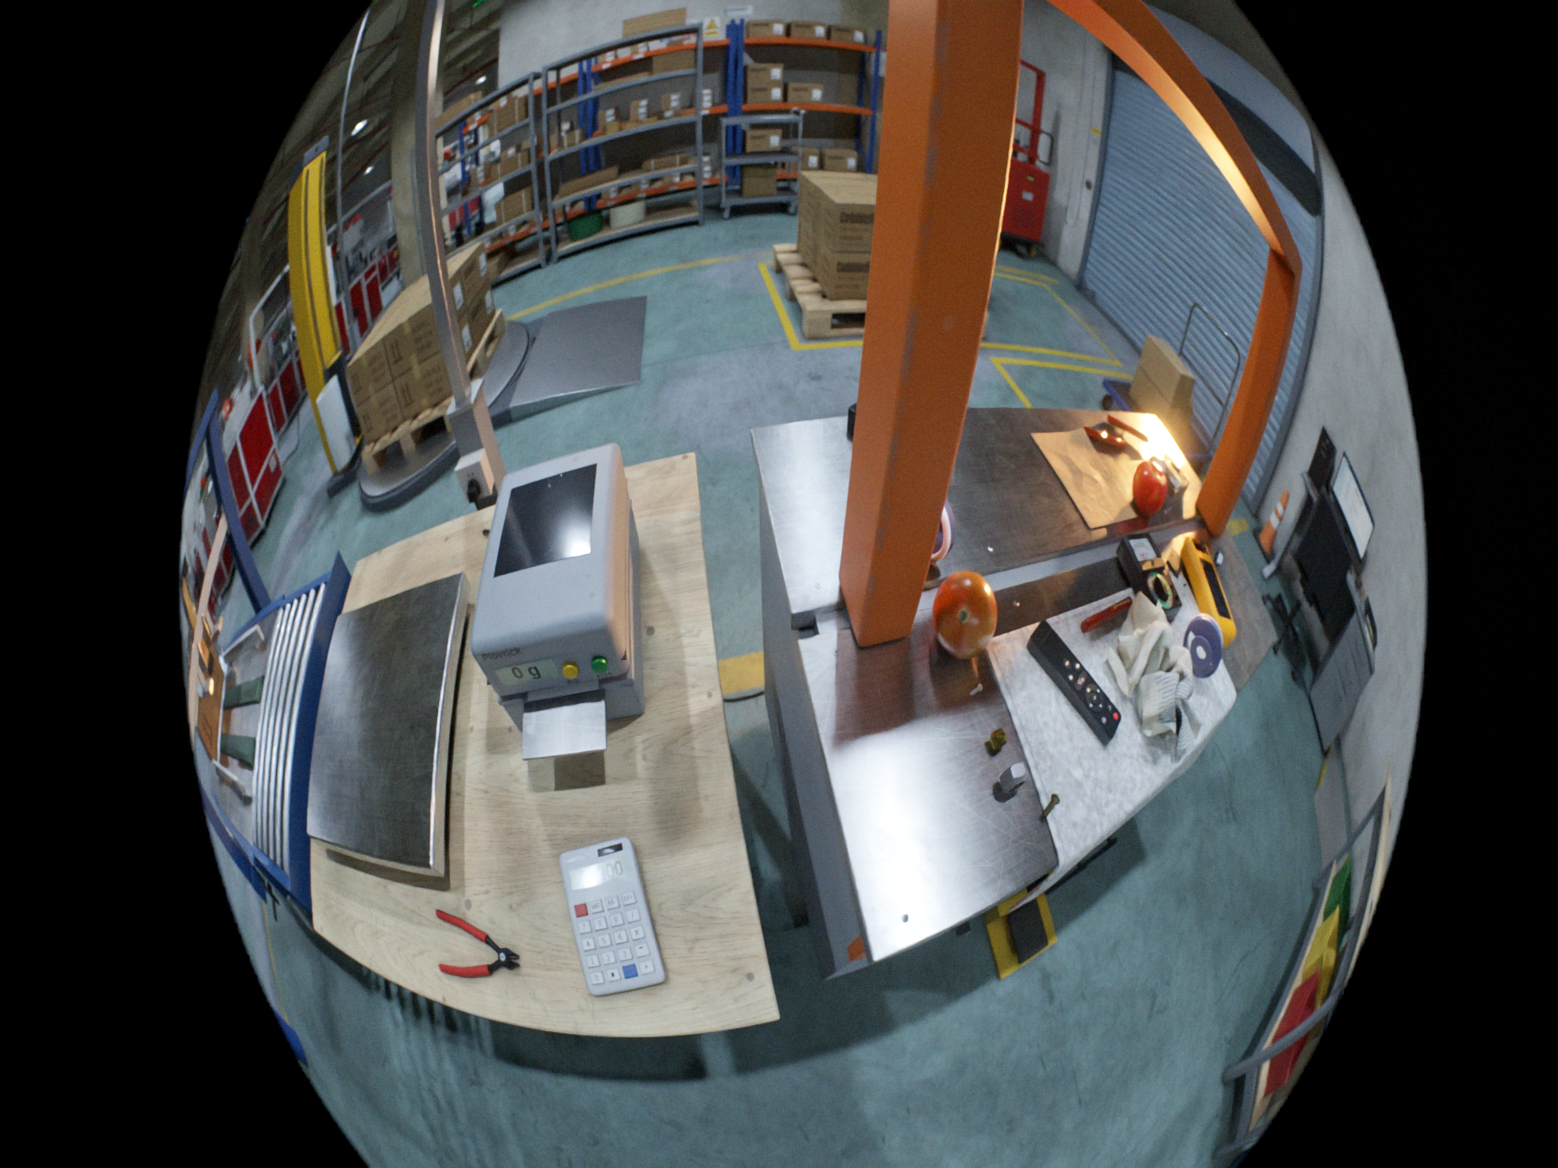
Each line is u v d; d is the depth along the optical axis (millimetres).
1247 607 623
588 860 464
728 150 4484
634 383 2209
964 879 412
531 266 3390
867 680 531
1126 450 842
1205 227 1918
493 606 459
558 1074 710
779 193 3978
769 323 2577
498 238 4283
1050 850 421
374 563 691
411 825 390
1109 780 455
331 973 452
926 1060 829
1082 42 2236
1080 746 482
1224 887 911
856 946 482
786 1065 829
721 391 2171
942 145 226
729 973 430
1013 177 3453
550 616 458
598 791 529
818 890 732
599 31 3131
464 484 889
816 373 2287
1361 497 716
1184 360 2684
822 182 2395
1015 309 3110
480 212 4015
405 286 4033
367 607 557
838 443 750
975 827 441
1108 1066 701
